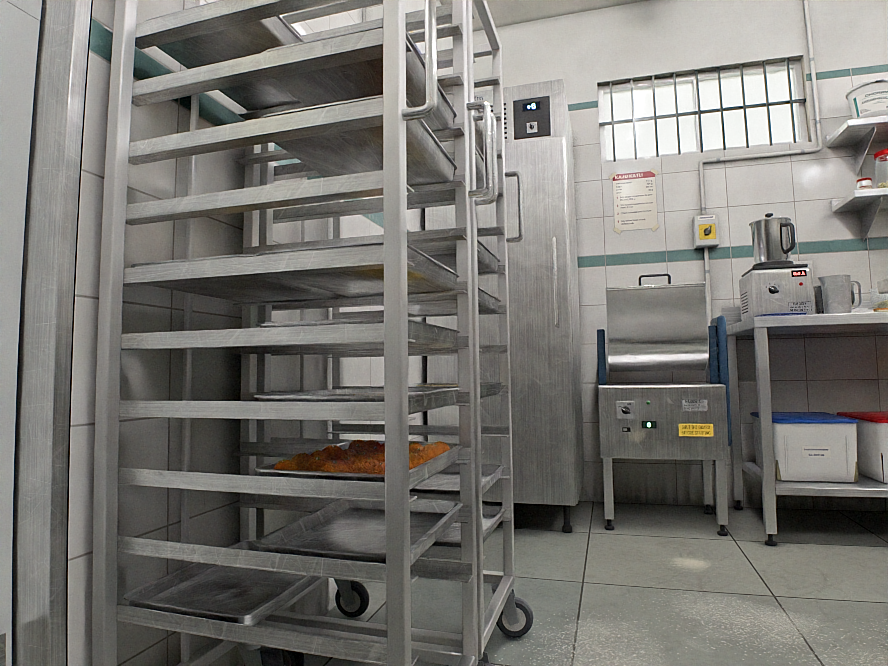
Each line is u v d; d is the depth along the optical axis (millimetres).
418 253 826
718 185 2718
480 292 1225
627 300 2370
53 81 846
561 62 2990
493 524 1237
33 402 806
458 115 1084
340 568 729
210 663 1017
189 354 1022
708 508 2491
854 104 2428
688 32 2810
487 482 1191
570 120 2953
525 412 2241
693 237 2721
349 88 897
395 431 695
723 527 2166
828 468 2067
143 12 976
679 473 2673
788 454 2111
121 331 915
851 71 2580
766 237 2363
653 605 1541
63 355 814
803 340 2561
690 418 2212
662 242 2775
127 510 910
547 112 2356
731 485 2603
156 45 929
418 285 959
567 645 1327
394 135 725
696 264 2721
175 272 842
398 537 683
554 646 1324
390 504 689
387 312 710
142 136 970
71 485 814
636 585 1689
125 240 929
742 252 2665
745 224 2670
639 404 2272
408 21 1218
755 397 2602
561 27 3005
